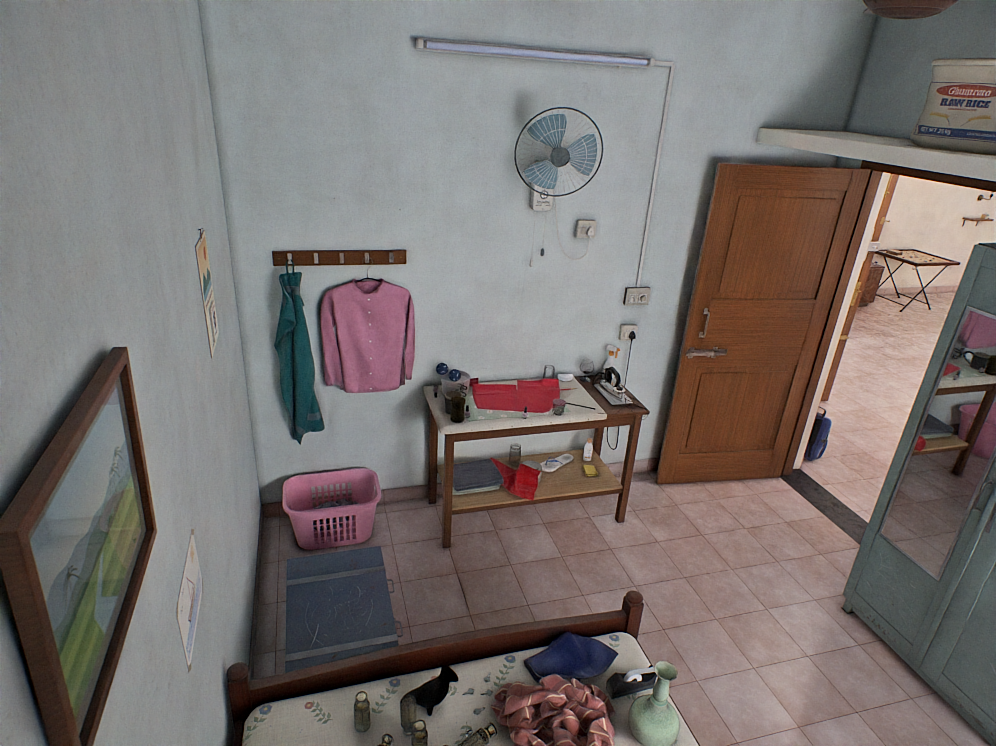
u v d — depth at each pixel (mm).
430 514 3917
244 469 3066
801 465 4718
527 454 4159
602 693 2211
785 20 3431
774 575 3622
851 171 3636
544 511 4016
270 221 3116
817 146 3250
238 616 2546
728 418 4230
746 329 3956
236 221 3073
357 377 3527
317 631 2665
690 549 3776
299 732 2050
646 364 4127
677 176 3631
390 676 2310
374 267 3355
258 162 2993
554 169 3113
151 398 1422
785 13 3415
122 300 1256
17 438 782
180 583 1583
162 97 1790
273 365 3423
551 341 3851
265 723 2071
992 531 2604
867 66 3650
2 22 832
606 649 2413
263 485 3707
